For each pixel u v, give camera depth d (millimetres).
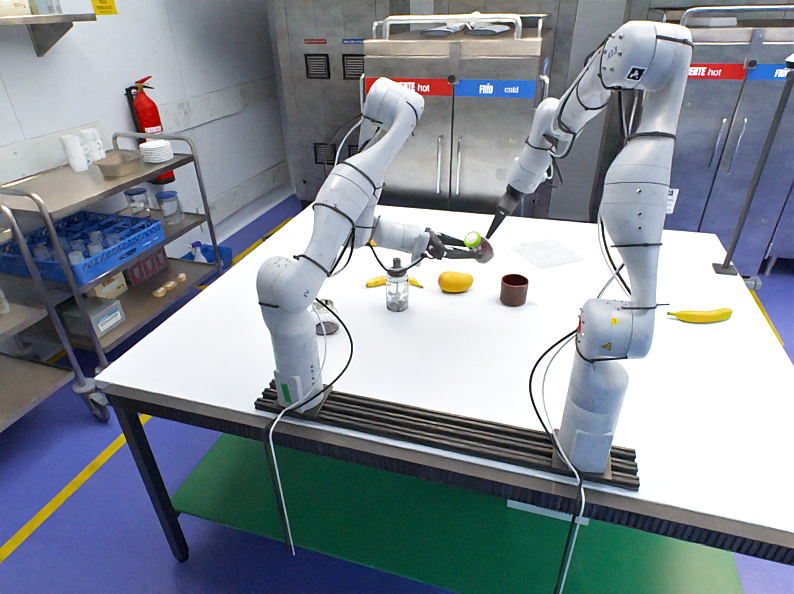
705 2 2735
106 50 2672
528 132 1988
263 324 1412
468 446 983
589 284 1559
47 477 1919
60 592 1539
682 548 1369
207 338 1360
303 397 1055
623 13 3247
